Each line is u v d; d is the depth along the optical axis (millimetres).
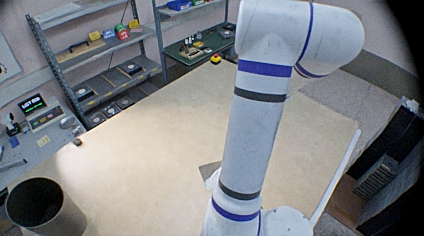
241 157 518
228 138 543
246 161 516
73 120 1566
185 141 1235
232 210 565
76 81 1840
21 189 746
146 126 1330
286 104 1433
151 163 1136
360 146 2246
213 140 1233
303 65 504
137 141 1247
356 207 1762
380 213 1349
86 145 1237
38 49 1464
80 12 1217
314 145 1182
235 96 501
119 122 1363
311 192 986
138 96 2189
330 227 1671
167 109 1435
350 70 3254
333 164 1087
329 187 1000
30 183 762
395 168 1464
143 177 1079
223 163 577
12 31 1260
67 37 1580
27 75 1479
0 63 1296
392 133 1459
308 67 492
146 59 2047
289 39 400
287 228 586
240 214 563
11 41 1290
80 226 841
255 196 567
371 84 3075
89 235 880
